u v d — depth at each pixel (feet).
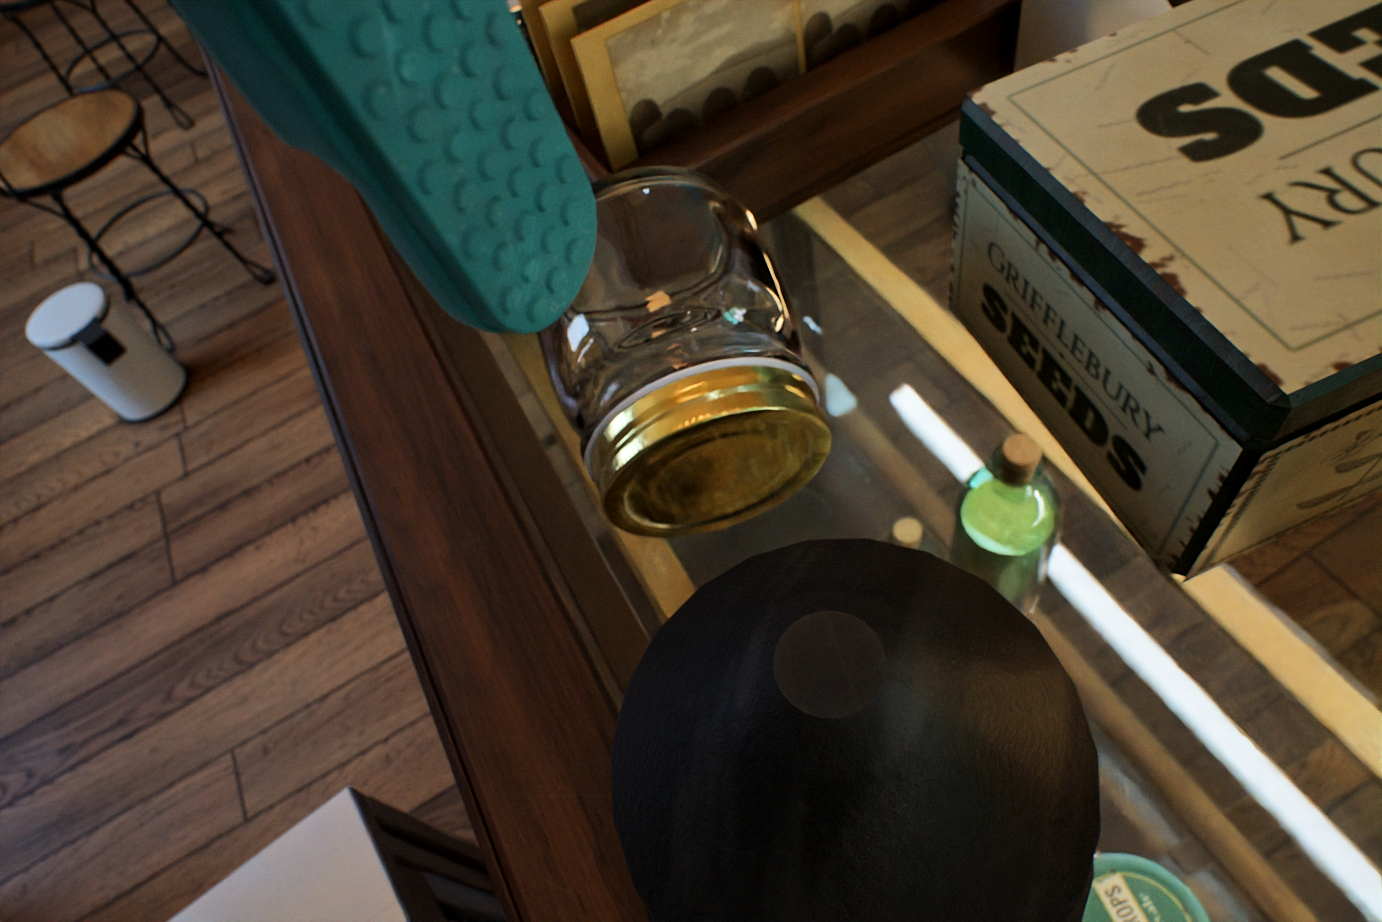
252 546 5.599
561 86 1.214
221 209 7.881
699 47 1.053
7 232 8.379
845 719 0.473
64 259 7.919
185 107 9.109
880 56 1.134
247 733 4.849
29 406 6.828
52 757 4.998
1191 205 0.694
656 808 0.586
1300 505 0.768
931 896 0.505
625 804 0.622
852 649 0.493
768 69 1.124
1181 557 0.791
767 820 0.506
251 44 0.212
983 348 1.006
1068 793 0.561
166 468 6.148
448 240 0.265
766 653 0.507
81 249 7.958
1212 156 0.719
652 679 0.646
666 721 0.592
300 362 6.505
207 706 4.995
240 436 6.186
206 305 7.121
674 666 0.620
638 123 1.085
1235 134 0.728
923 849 0.497
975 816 0.508
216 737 4.872
